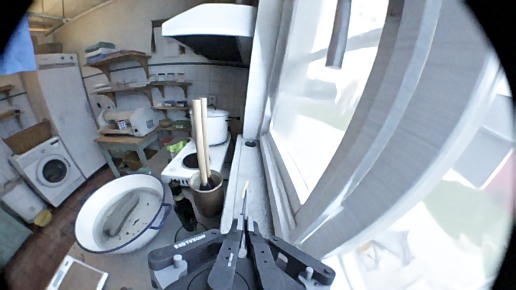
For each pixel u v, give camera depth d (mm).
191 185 368
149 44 884
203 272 55
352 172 98
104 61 726
